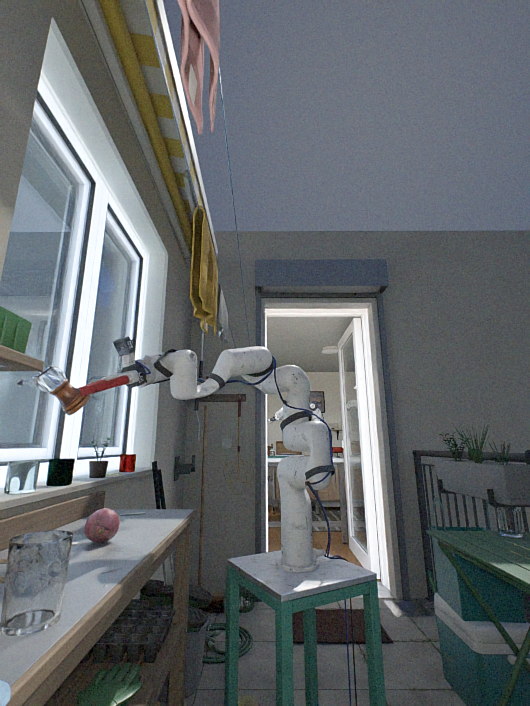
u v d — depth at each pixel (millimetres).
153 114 1623
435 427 2798
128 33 1312
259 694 1541
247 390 2873
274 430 6610
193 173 1855
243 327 3006
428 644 1925
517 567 951
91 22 1198
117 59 1324
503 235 3215
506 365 2919
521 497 1449
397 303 3056
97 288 1572
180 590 1144
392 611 2307
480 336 2981
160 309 2173
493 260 3154
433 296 3071
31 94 915
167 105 1627
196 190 1941
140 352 2106
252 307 3050
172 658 990
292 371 1145
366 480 3020
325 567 1057
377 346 2949
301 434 1101
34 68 927
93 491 1248
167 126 1741
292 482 1094
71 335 1382
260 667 1728
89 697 756
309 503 1096
